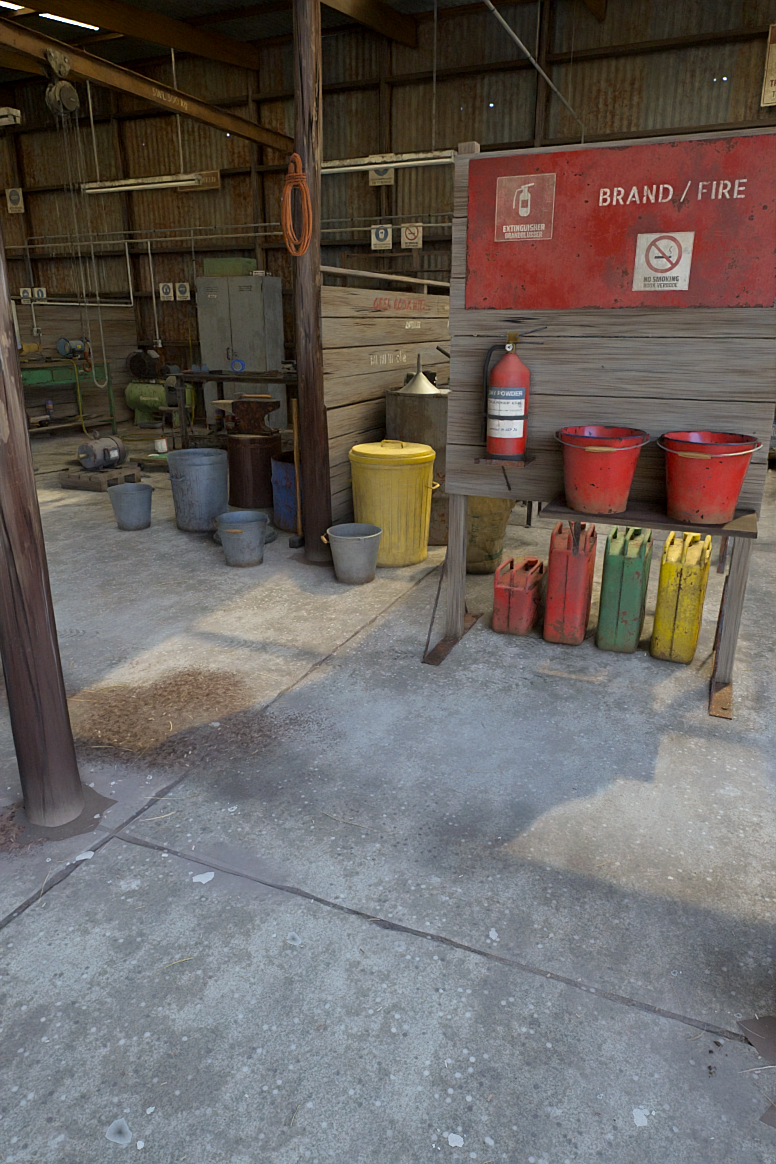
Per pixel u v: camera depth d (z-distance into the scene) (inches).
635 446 92.72
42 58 200.17
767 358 93.36
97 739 93.90
